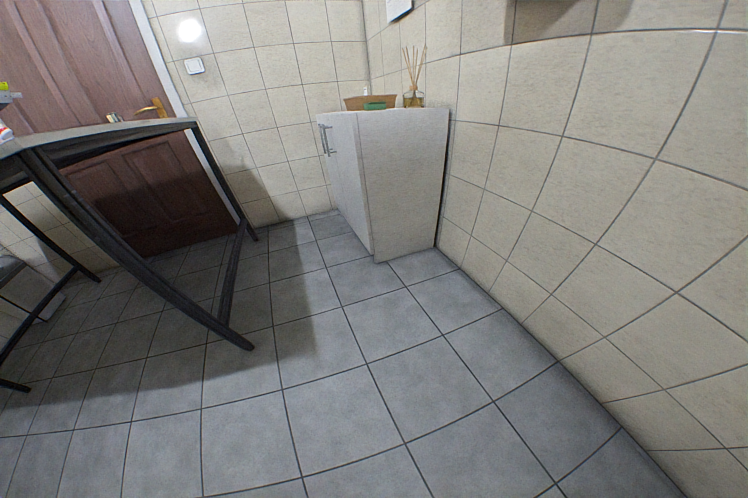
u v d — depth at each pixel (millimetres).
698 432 227
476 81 538
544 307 634
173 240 1337
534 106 432
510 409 522
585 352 516
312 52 904
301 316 877
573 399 507
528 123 469
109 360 674
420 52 664
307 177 1416
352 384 638
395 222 970
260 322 858
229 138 1071
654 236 310
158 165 1007
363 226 987
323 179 1467
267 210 1473
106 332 795
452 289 944
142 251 1286
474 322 795
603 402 466
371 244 1015
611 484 295
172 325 844
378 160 734
